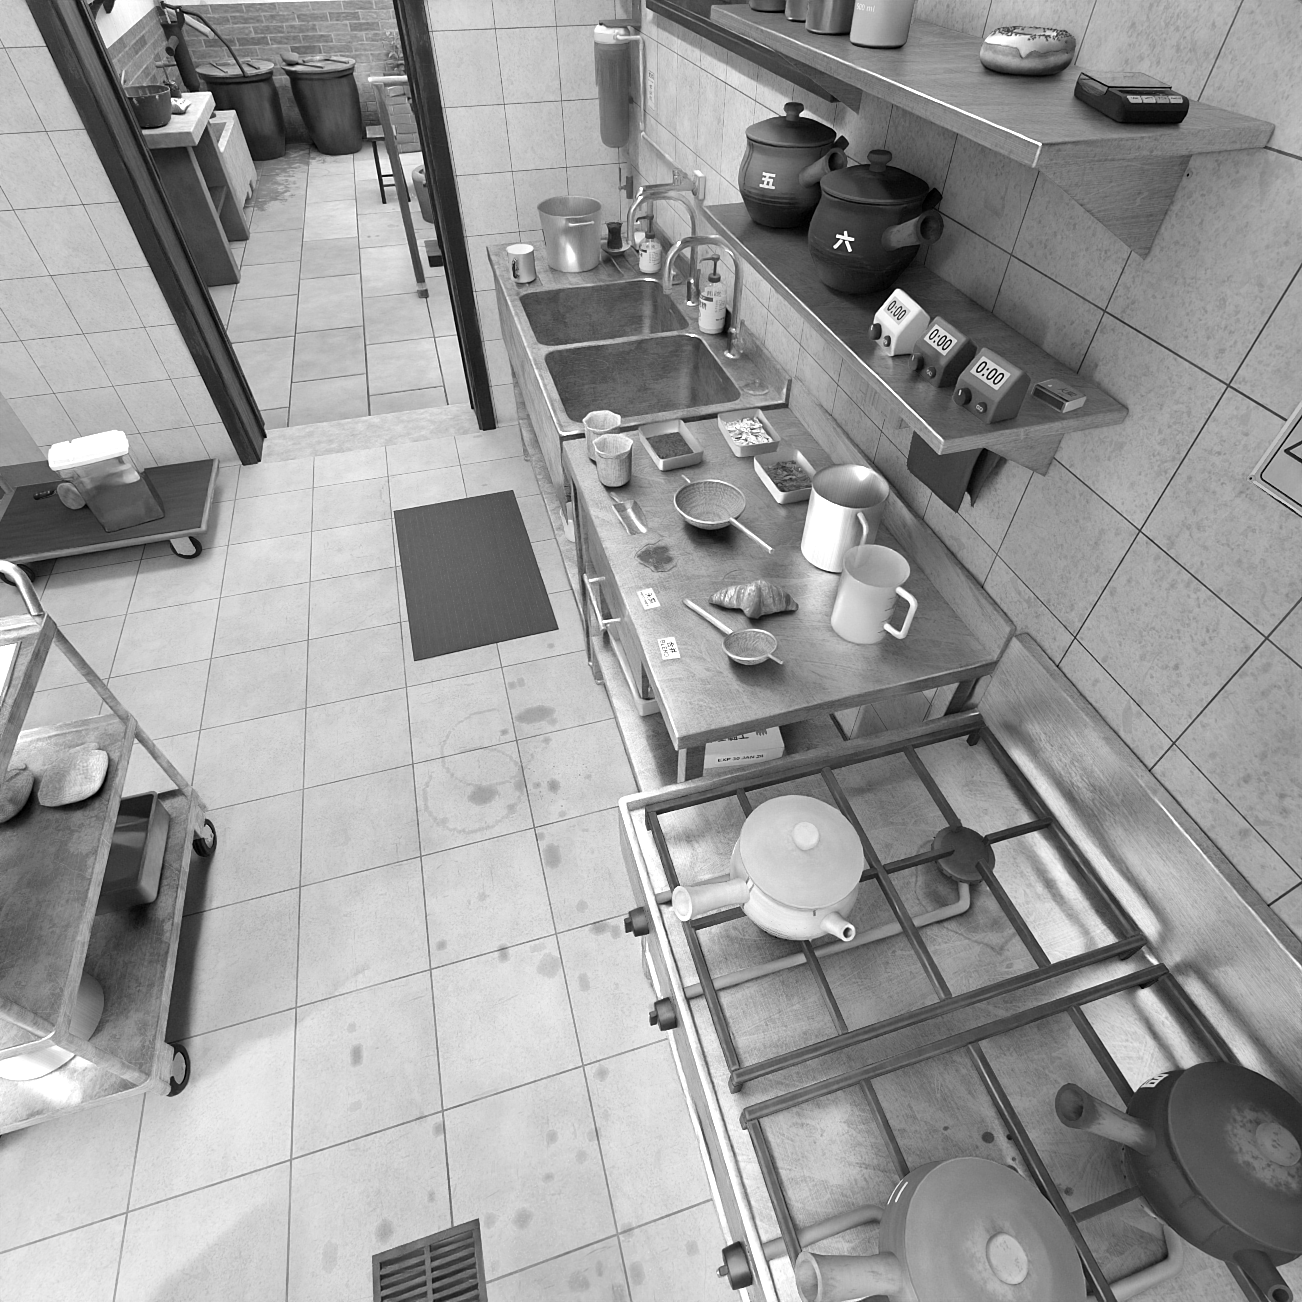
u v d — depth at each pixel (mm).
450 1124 1533
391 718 2247
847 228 1088
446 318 4162
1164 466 907
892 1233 725
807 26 1051
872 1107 886
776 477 1628
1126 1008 1018
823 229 1114
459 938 1795
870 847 1116
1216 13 748
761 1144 859
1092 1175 889
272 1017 1671
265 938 1792
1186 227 821
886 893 1073
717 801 1236
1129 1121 771
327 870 1912
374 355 3854
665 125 2327
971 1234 678
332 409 3481
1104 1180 886
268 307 4248
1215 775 926
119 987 1522
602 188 2809
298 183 5815
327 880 1894
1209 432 844
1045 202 997
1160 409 897
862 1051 980
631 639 1400
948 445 887
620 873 1911
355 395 3571
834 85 1304
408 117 6243
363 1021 1667
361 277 4562
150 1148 1502
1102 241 926
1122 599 1008
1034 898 1124
